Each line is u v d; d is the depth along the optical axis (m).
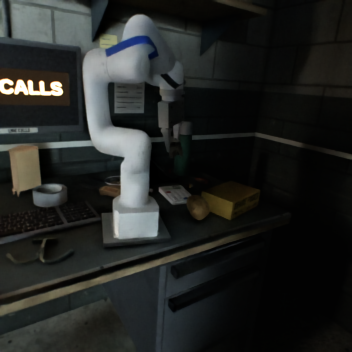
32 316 1.365
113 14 1.163
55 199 0.942
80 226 0.837
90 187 1.113
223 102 1.608
